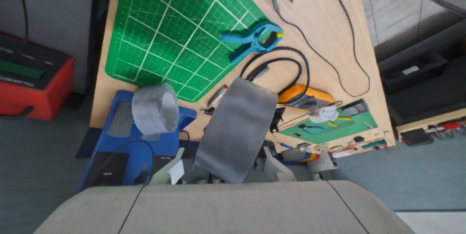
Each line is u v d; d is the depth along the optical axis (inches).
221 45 10.64
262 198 3.42
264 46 10.71
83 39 13.72
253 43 10.04
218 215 3.08
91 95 21.79
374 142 50.01
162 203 3.28
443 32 45.30
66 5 11.34
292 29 10.29
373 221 3.00
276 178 4.43
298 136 31.39
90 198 3.36
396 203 58.90
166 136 19.10
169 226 2.88
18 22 11.94
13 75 11.39
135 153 15.84
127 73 11.87
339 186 3.73
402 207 57.52
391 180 61.62
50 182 15.50
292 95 15.41
